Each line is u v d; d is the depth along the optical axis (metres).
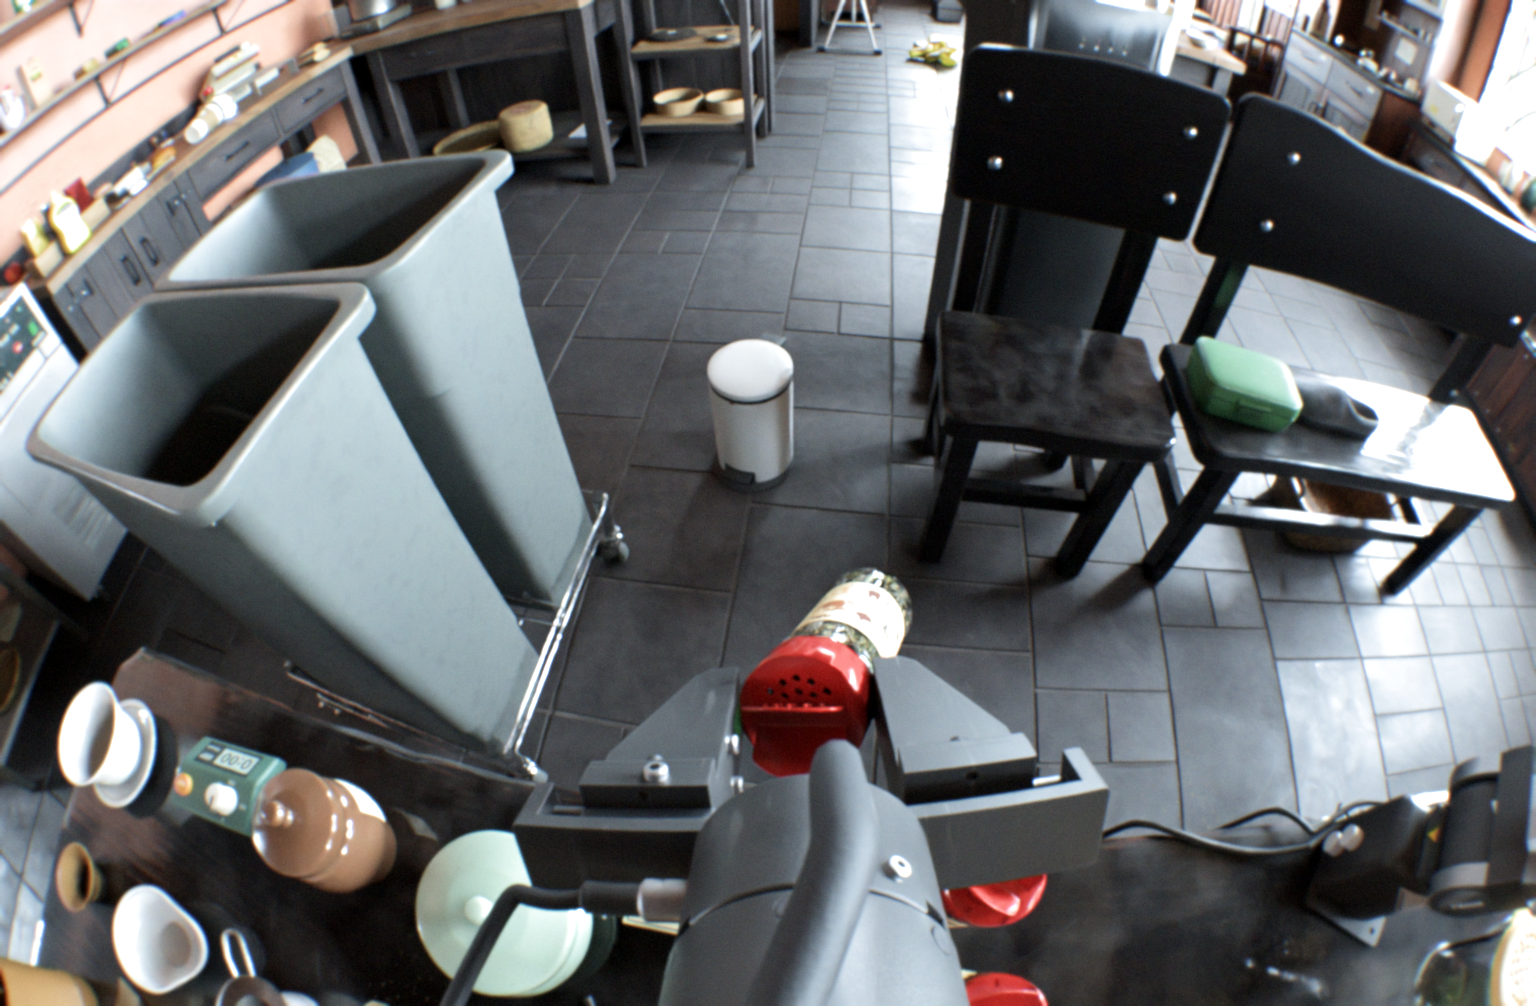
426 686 0.747
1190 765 1.044
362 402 0.564
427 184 0.734
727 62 2.459
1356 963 0.263
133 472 0.624
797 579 1.338
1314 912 0.297
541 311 1.922
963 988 0.093
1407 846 0.243
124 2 1.096
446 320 0.673
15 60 0.760
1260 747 1.043
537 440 0.949
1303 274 0.920
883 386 1.671
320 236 0.825
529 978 0.278
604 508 1.187
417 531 0.687
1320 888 0.303
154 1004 0.247
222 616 1.279
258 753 0.381
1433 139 1.614
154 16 1.261
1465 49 1.394
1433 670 1.072
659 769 0.158
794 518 1.430
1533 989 0.132
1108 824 0.997
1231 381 0.929
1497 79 1.295
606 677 1.215
